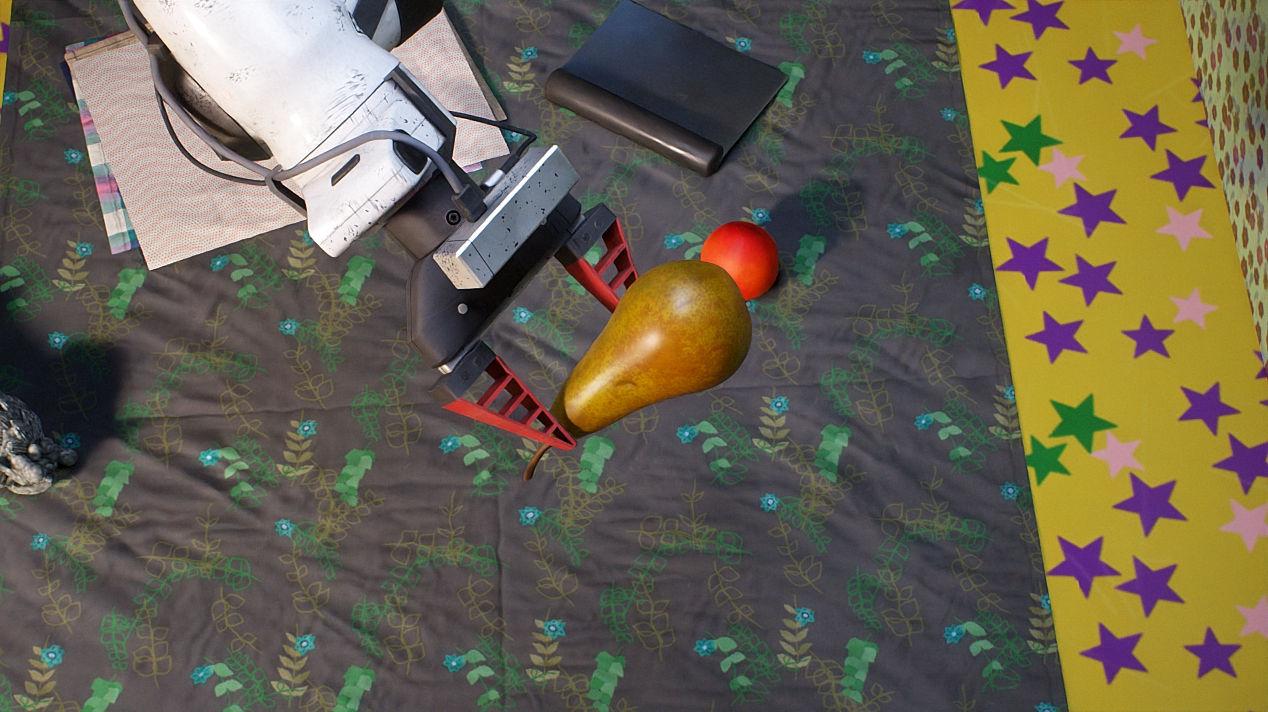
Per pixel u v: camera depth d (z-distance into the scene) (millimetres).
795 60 1929
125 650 1649
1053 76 1922
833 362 1776
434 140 1341
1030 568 1686
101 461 1729
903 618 1665
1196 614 1668
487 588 1675
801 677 1641
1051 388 1766
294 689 1634
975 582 1680
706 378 1373
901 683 1639
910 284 1814
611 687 1636
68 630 1657
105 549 1691
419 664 1645
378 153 1304
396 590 1675
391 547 1693
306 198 1341
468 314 1369
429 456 1732
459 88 1902
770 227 1841
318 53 1327
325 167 1339
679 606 1669
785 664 1646
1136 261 1827
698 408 1755
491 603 1669
